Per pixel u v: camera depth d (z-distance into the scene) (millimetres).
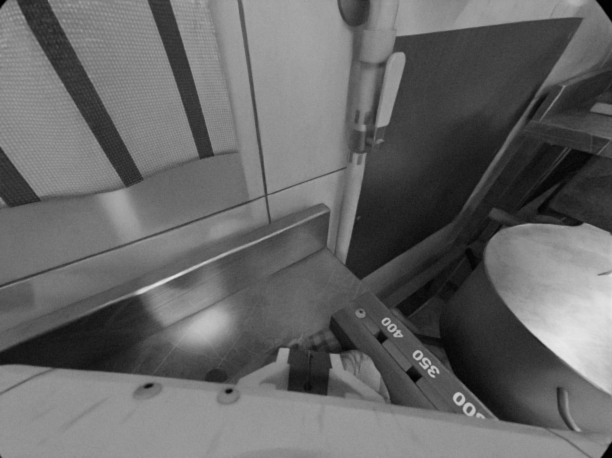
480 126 535
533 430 63
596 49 652
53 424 50
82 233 217
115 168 133
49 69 100
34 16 93
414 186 529
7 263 201
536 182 975
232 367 255
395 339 244
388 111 250
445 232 927
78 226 212
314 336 275
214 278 282
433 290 1066
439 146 484
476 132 542
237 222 308
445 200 699
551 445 58
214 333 282
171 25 120
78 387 61
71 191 132
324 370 98
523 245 491
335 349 260
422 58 317
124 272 261
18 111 108
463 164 612
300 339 122
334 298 317
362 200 442
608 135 555
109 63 116
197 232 283
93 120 117
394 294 733
